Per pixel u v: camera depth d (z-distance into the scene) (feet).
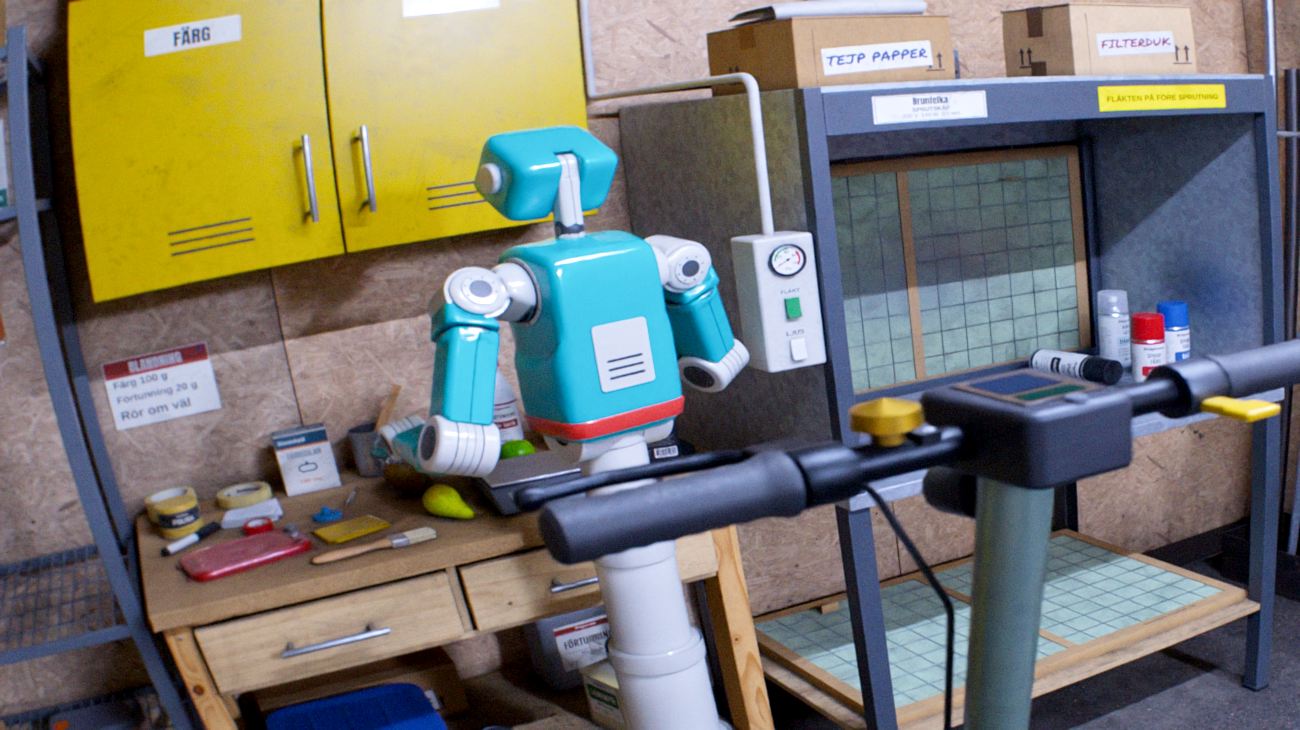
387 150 5.961
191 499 6.051
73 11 4.680
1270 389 2.407
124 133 5.094
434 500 6.086
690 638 5.773
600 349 5.031
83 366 5.966
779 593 9.241
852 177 7.972
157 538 6.005
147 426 6.384
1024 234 8.856
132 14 4.892
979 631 2.289
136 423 6.324
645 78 7.599
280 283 6.666
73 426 4.727
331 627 5.474
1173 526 11.426
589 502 1.714
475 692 7.739
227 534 6.037
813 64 6.102
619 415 5.158
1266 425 8.292
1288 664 9.480
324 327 6.898
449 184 6.213
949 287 8.624
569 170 4.972
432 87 5.991
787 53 6.072
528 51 6.224
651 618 5.566
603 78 7.443
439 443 4.517
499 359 7.599
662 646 5.630
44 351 4.559
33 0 5.151
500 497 6.215
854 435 6.448
